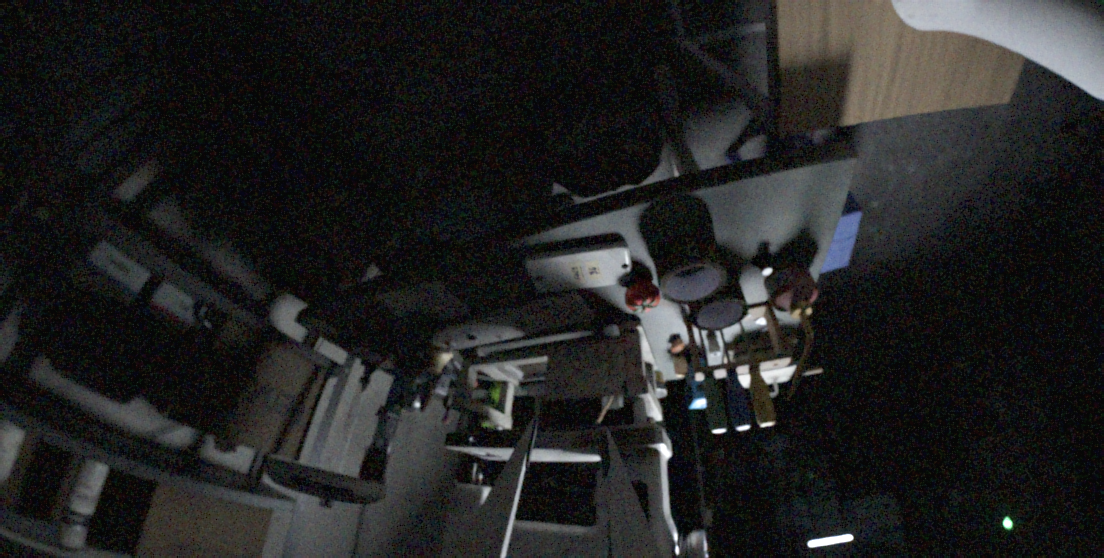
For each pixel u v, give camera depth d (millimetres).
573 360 588
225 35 450
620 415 3601
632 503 130
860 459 3780
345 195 1017
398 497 1363
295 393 729
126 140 424
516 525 498
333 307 595
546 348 635
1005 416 1202
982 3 87
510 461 148
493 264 466
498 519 112
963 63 182
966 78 194
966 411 1730
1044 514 754
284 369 711
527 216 896
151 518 314
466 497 563
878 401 3354
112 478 317
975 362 1455
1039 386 1001
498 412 741
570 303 517
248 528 497
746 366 471
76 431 239
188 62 508
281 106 736
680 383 2793
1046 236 911
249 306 910
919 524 5063
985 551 2790
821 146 294
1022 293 1390
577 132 720
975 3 93
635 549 105
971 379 1683
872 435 3454
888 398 3300
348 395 1262
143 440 483
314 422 1076
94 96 209
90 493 227
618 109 694
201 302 539
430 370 701
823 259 410
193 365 532
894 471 4585
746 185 324
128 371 418
